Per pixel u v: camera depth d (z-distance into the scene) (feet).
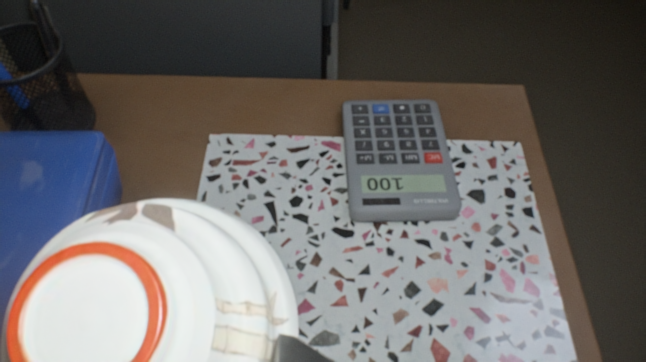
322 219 1.606
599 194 4.696
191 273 0.375
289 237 1.568
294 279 1.487
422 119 1.780
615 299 4.103
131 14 1.980
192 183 1.688
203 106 1.891
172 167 1.726
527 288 1.476
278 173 1.709
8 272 1.201
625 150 5.000
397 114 1.806
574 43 5.925
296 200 1.647
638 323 3.989
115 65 2.178
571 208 4.605
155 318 0.336
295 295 1.459
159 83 1.959
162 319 0.337
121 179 1.696
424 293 1.465
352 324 1.411
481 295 1.463
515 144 1.790
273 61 2.137
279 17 1.971
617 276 4.220
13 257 1.223
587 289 4.152
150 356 0.330
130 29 2.034
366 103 1.841
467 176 1.708
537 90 5.474
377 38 5.953
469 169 1.725
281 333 0.427
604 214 4.570
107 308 0.347
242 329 0.398
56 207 1.306
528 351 1.371
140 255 0.355
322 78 2.619
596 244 4.393
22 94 1.597
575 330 1.409
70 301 0.350
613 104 5.361
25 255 1.227
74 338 0.342
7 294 1.169
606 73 5.635
